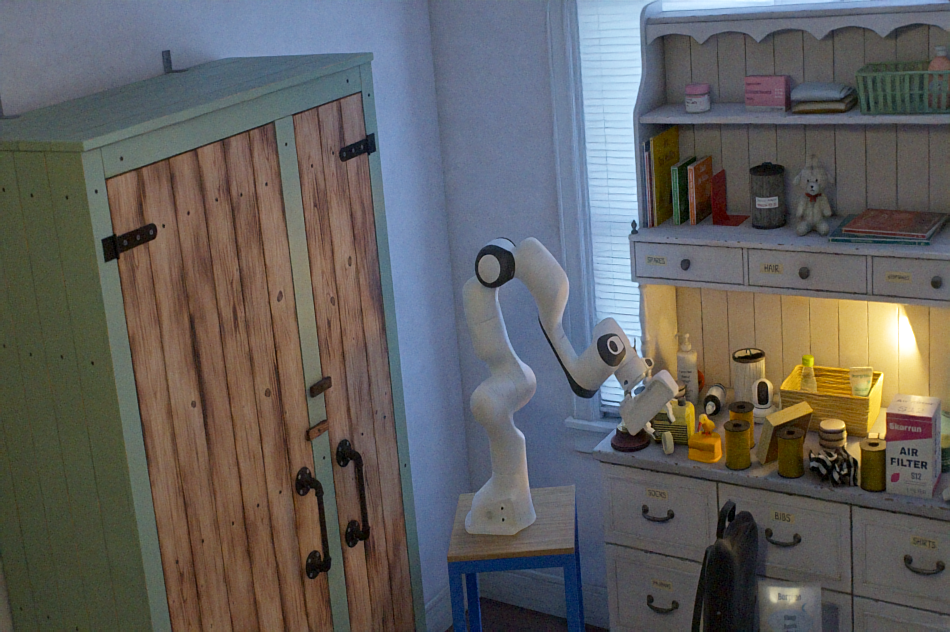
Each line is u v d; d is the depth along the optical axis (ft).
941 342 12.694
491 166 15.761
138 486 9.673
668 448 12.727
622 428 13.075
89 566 10.166
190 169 9.945
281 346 10.944
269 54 13.418
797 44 12.823
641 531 13.086
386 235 12.103
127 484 9.634
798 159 13.093
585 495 16.108
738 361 13.411
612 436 13.364
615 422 15.600
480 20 15.361
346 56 11.643
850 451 12.374
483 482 17.010
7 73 10.750
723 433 13.099
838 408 12.648
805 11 12.315
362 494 11.691
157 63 12.131
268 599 10.986
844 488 11.705
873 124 12.577
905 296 11.815
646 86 13.352
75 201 9.212
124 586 9.962
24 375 10.065
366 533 11.769
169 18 12.226
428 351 16.165
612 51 14.525
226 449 10.452
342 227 11.546
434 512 16.479
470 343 16.590
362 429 11.958
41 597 10.666
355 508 11.937
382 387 12.185
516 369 12.537
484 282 12.133
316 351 11.336
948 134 12.195
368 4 14.762
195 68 12.227
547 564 12.289
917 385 12.934
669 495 12.794
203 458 10.236
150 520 9.794
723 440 12.947
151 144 9.594
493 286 12.145
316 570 11.431
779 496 12.099
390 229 15.354
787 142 13.118
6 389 10.253
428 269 16.065
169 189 9.772
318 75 11.093
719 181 13.319
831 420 12.316
